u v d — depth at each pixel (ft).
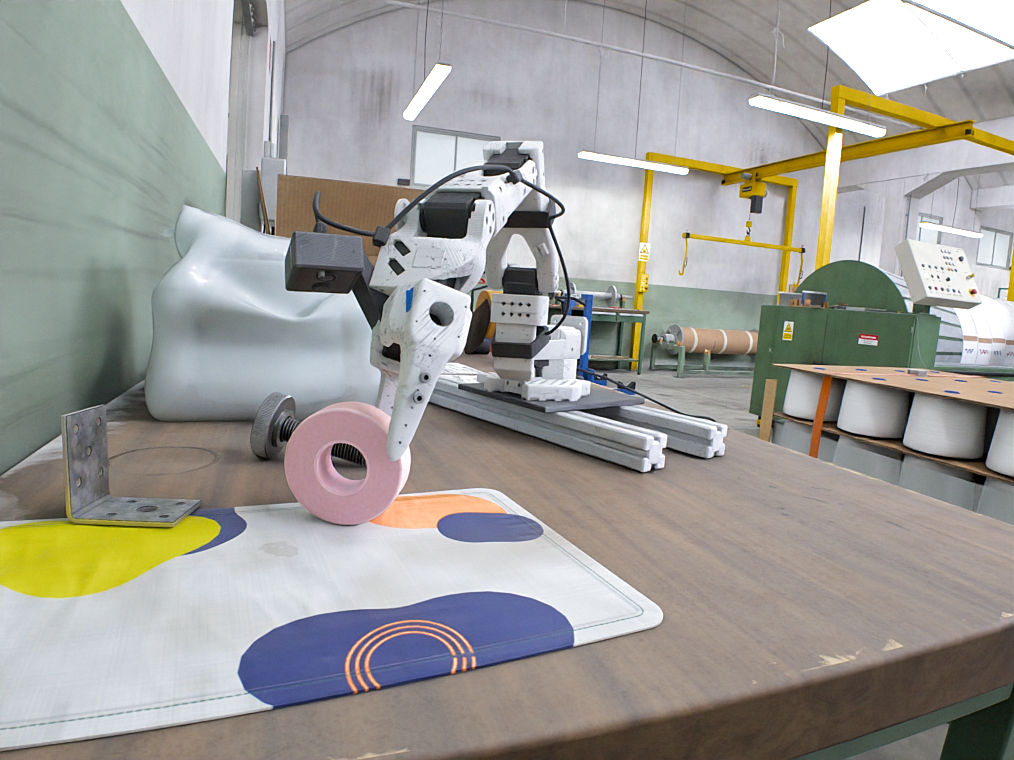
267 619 0.801
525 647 0.782
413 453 1.713
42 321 1.576
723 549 1.156
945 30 21.784
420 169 25.803
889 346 13.224
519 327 1.934
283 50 20.781
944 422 4.893
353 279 1.248
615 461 1.725
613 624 0.852
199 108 4.029
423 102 18.490
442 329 1.114
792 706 0.743
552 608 0.889
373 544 1.073
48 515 1.080
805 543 1.204
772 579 1.032
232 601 0.839
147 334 2.813
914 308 12.966
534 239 1.832
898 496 1.559
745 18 25.970
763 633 0.852
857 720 0.795
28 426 1.493
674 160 28.827
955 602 0.960
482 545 1.102
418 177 25.830
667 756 0.685
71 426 1.035
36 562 0.887
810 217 32.837
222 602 0.834
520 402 1.983
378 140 24.973
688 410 19.389
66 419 1.019
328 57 23.806
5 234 1.335
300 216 3.641
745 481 1.632
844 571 1.075
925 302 12.331
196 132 3.966
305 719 0.622
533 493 1.431
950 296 12.309
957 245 37.179
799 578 1.040
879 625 0.881
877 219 34.513
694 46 28.952
